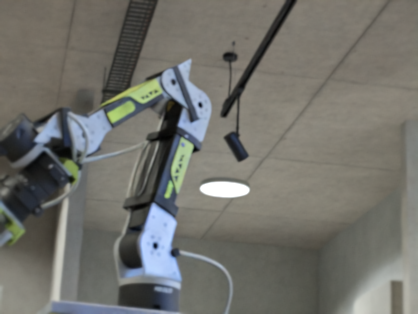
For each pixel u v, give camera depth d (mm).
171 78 1783
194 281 9976
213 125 7216
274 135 7347
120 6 5618
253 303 10015
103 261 9877
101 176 8403
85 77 6535
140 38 5623
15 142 1570
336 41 5900
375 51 6002
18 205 1584
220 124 7192
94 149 1646
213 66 6292
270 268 10149
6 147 1572
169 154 1746
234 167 8044
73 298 6317
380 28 5728
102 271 9847
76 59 6286
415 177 6850
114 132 7435
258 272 10115
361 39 5865
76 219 6465
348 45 5942
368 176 8101
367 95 6607
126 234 1720
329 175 8121
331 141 7413
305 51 6040
